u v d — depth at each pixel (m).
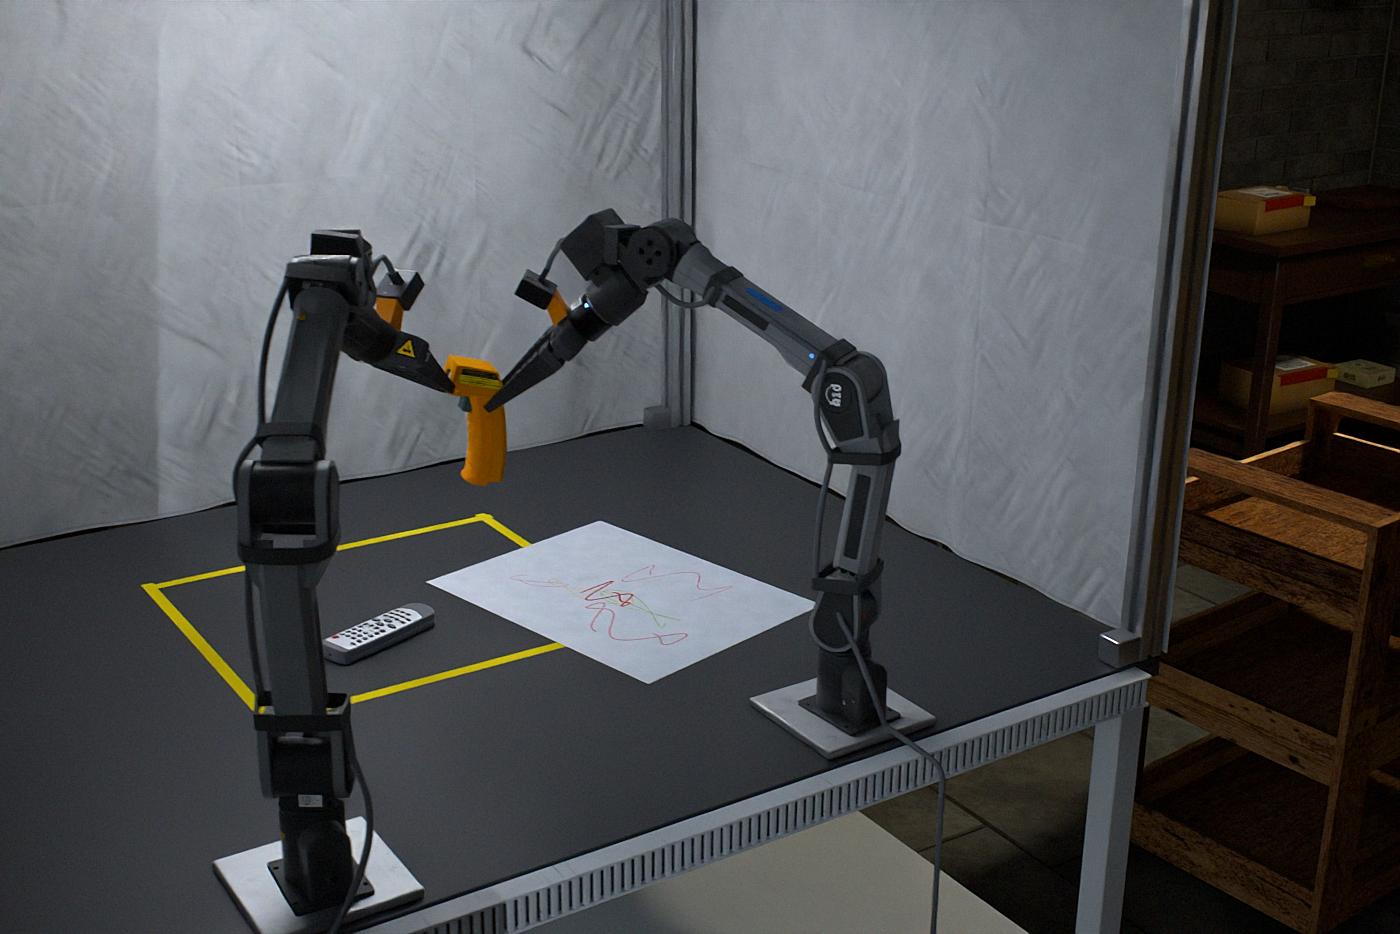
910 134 2.467
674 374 3.057
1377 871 2.902
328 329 1.669
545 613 2.317
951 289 2.450
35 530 2.551
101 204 2.464
